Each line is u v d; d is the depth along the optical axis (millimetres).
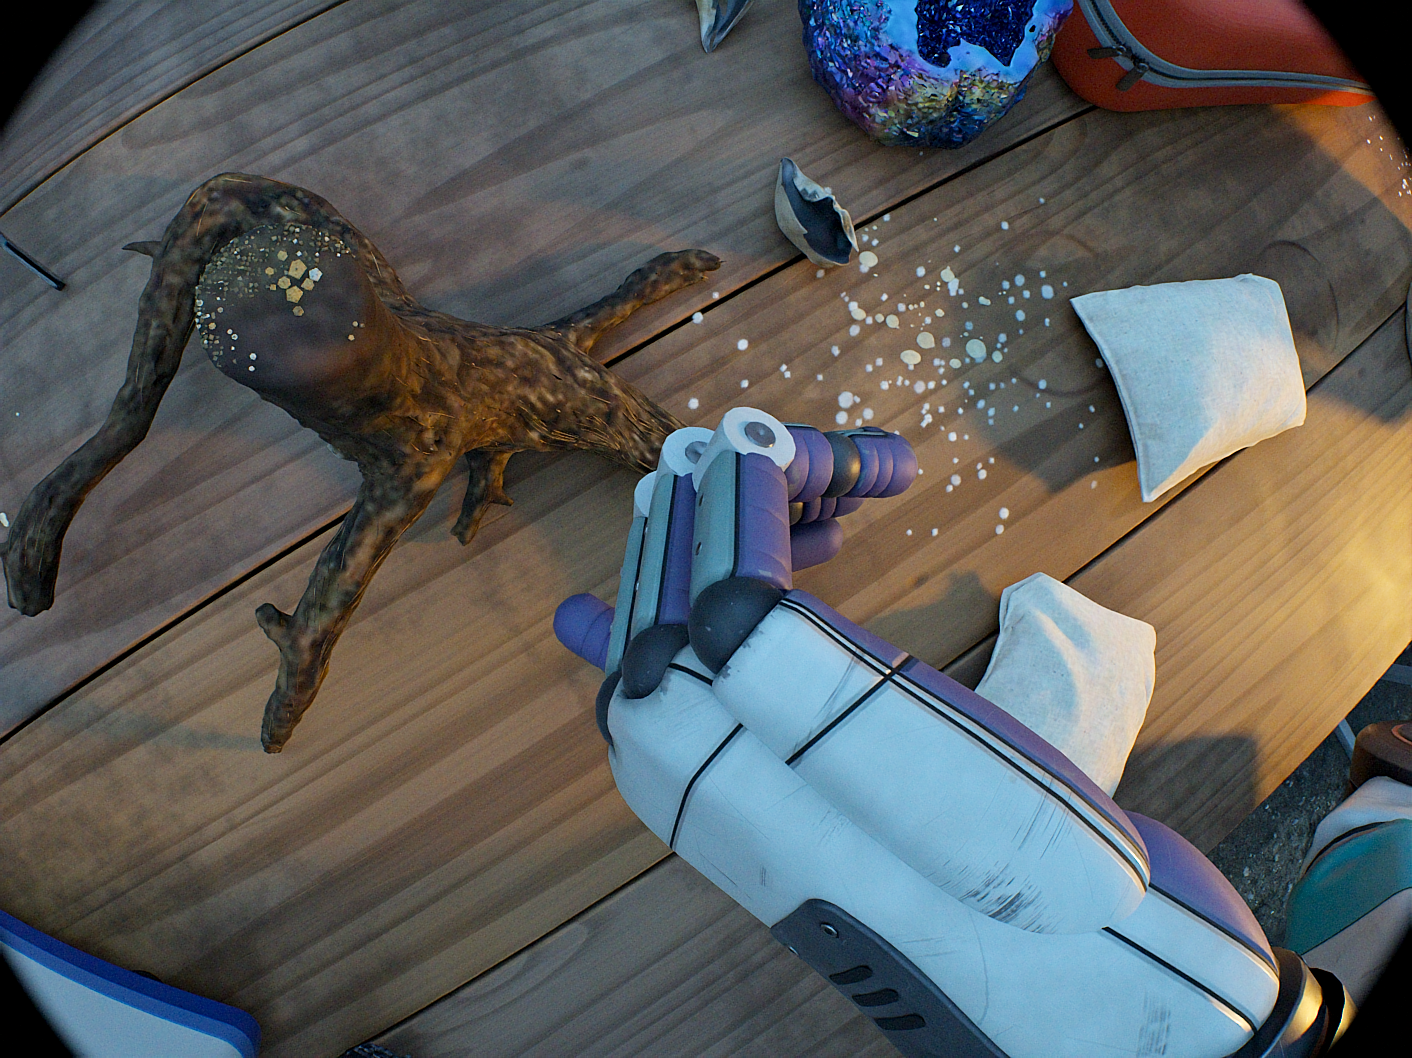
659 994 274
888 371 284
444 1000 260
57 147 223
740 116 270
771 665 88
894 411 285
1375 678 343
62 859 231
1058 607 284
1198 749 319
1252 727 325
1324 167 329
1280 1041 74
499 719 260
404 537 252
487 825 260
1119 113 302
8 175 219
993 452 293
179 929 240
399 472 184
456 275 253
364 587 203
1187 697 316
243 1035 222
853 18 235
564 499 262
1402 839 194
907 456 133
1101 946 80
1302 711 332
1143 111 305
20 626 227
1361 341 335
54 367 227
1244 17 221
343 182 244
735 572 97
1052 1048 82
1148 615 310
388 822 254
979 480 292
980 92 242
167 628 246
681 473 130
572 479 262
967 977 87
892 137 256
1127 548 307
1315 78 266
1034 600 287
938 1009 90
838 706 87
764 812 96
